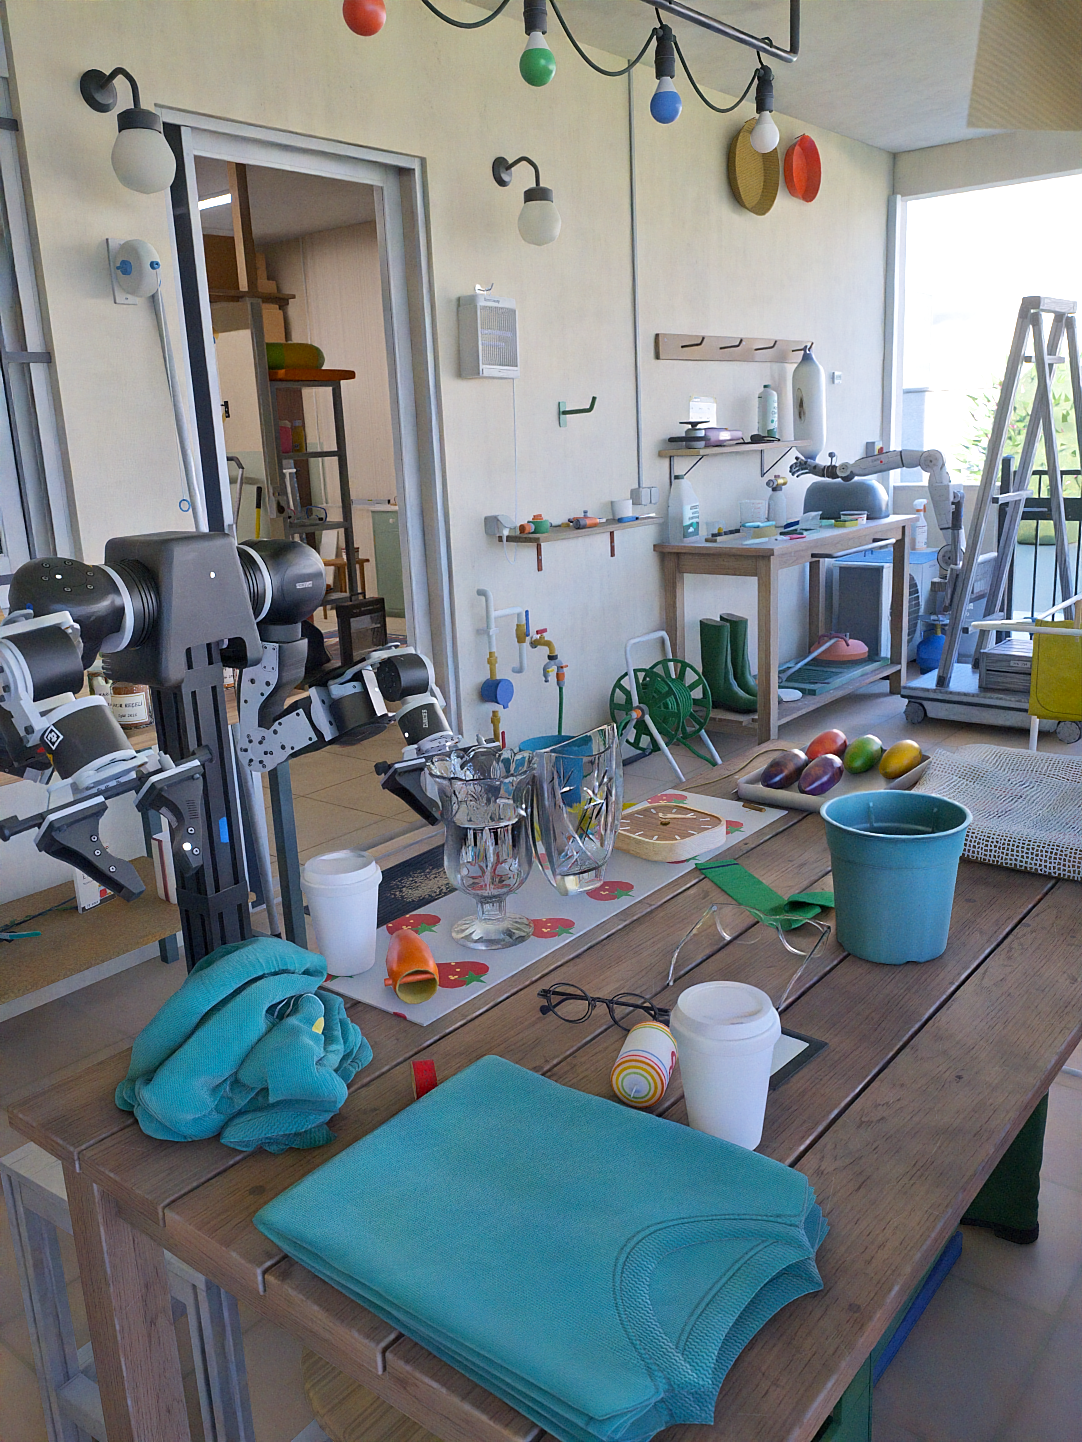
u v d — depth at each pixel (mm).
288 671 1510
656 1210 860
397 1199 886
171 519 3049
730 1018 957
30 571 1219
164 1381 1180
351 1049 1130
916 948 1291
